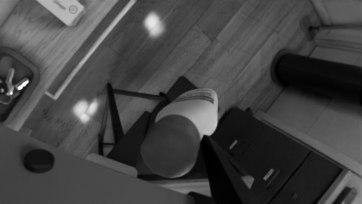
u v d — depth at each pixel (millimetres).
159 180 448
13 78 323
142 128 111
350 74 1088
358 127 1143
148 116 135
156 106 1346
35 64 334
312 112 1441
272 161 1071
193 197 51
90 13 343
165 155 124
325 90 1254
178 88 1364
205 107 176
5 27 298
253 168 1128
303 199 849
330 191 783
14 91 327
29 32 315
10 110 330
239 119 1421
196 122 154
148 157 127
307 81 1363
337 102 1337
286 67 1514
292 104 1607
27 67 326
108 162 64
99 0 341
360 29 1406
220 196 98
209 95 237
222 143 1403
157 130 123
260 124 1270
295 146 1026
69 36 342
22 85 329
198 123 155
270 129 1197
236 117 1453
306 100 1533
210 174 119
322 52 1665
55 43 336
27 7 302
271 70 1615
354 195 861
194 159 121
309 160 932
